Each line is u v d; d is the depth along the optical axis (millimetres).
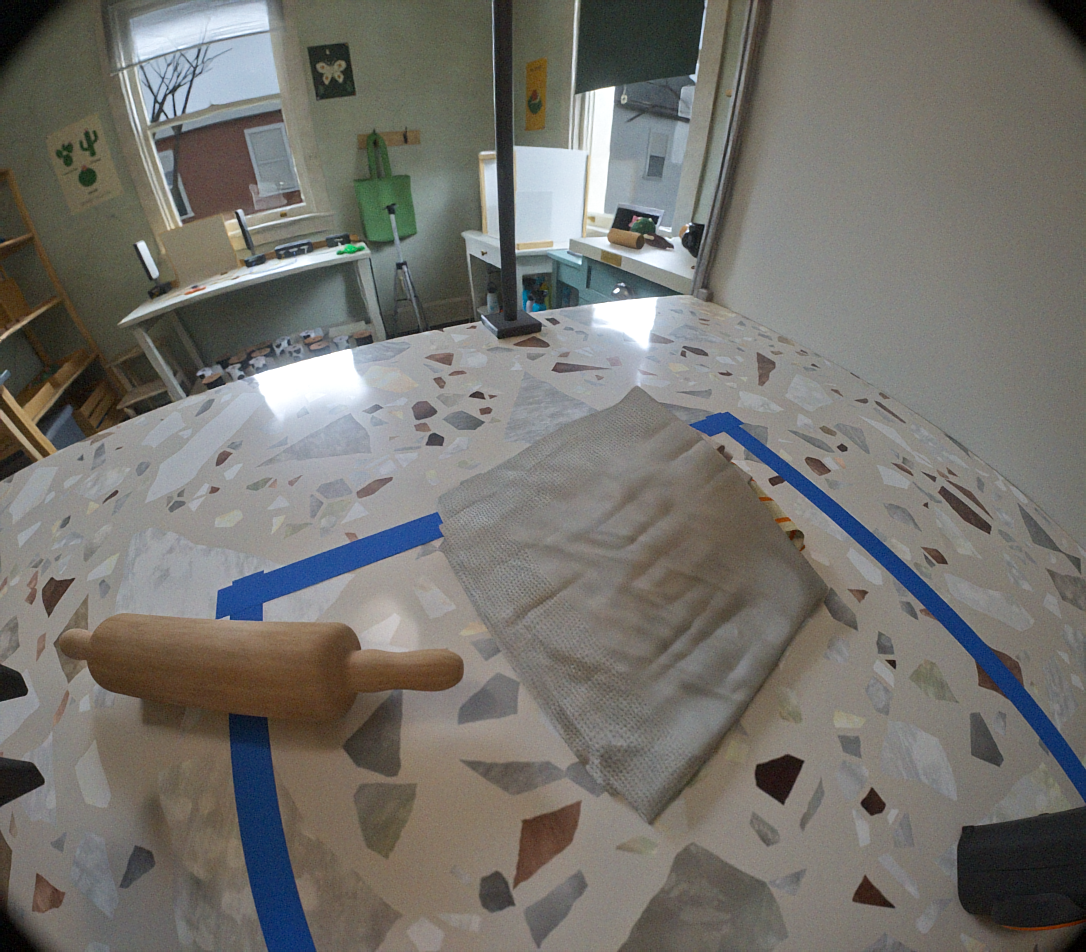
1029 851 51
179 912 65
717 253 510
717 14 718
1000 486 257
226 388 329
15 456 945
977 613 166
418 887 93
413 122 1716
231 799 103
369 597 176
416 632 165
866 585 186
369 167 1759
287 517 210
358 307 2362
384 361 362
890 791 109
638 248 880
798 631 167
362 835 104
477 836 108
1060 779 84
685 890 94
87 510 201
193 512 208
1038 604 164
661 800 113
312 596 174
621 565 172
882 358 358
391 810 112
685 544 179
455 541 189
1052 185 133
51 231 959
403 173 1909
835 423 310
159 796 95
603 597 163
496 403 306
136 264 1398
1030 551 199
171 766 105
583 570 171
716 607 166
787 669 154
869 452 280
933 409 322
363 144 1668
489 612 166
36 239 896
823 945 71
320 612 168
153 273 1388
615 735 131
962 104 162
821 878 90
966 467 275
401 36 1319
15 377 1053
